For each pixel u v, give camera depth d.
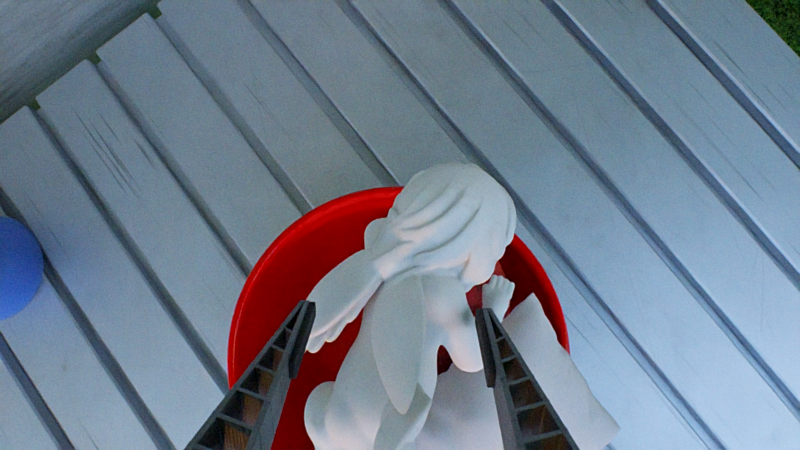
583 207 0.350
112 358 0.365
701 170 0.358
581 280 0.356
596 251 0.346
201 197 0.377
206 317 0.354
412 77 0.375
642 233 0.358
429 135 0.362
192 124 0.372
